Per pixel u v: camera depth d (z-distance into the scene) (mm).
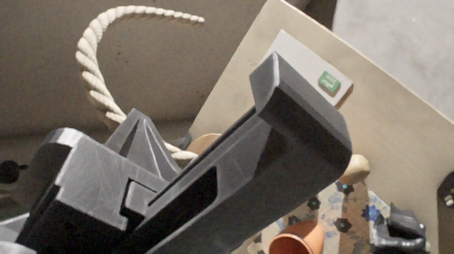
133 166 70
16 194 68
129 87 876
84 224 55
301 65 479
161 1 743
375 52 1169
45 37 582
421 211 396
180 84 1051
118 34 718
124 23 708
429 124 384
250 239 561
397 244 358
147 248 61
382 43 1151
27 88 627
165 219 59
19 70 585
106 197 58
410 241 360
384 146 420
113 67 779
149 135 135
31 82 625
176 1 778
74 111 778
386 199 423
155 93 985
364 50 1193
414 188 400
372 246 435
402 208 411
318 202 479
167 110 1102
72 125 806
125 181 65
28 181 66
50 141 60
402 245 356
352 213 449
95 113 843
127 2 673
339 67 447
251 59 529
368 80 425
